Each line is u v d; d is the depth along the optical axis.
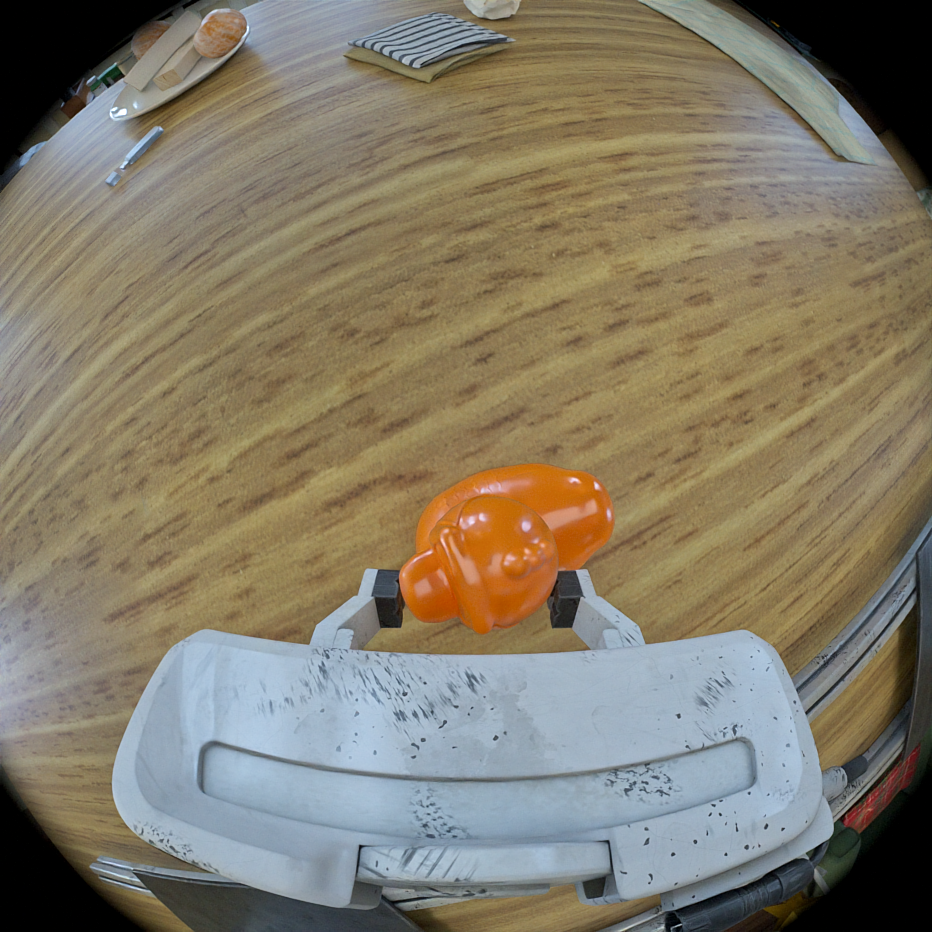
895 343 0.225
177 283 0.218
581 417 0.217
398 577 0.148
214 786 0.065
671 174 0.226
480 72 0.229
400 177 0.223
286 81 0.228
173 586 0.210
